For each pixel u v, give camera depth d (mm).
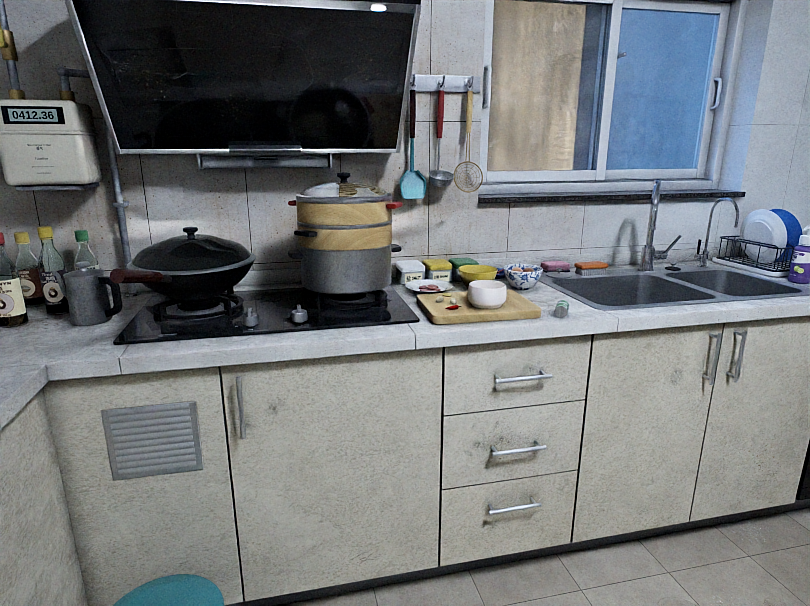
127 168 1567
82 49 1220
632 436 1536
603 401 1478
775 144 2048
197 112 1381
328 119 1467
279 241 1724
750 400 1602
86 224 1583
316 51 1319
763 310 1488
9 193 1516
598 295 1836
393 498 1408
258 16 1233
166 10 1187
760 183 2081
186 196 1624
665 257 1902
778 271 1830
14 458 996
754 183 2075
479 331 1303
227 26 1237
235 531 1329
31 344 1206
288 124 1456
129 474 1223
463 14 1662
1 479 948
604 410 1487
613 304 1858
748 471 1684
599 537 1616
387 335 1259
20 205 1530
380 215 1381
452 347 1325
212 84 1333
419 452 1387
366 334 1266
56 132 1356
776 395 1621
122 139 1399
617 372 1462
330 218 1336
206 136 1437
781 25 1917
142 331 1267
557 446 1484
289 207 1702
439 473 1420
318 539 1390
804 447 1712
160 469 1233
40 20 1423
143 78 1290
